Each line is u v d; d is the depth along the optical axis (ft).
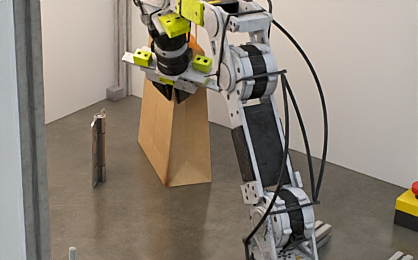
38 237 2.866
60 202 6.190
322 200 6.322
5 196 2.761
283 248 4.869
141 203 6.211
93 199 6.238
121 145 6.956
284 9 6.639
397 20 6.146
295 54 6.703
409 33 6.124
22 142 2.679
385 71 6.316
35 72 2.643
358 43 6.372
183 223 6.004
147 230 5.915
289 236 4.795
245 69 4.818
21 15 2.542
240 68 4.812
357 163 6.682
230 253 5.711
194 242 5.808
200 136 6.368
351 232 5.971
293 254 4.970
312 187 4.827
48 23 6.959
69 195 6.275
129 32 7.552
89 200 6.225
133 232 5.889
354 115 6.571
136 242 5.788
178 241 5.813
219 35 4.892
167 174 6.376
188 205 6.207
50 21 6.970
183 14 5.226
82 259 5.603
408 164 6.437
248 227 5.985
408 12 6.081
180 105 6.264
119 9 7.469
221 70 4.917
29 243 2.820
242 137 4.882
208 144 6.377
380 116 6.449
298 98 6.808
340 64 6.508
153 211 6.125
